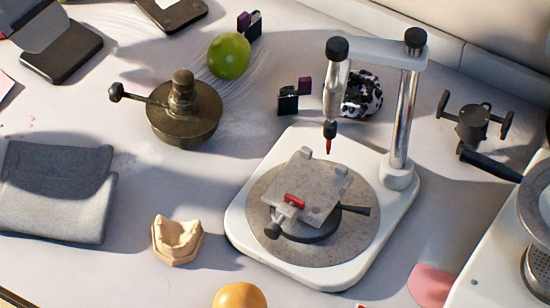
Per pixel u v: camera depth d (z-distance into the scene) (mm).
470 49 2127
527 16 2047
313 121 2120
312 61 2188
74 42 2205
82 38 2210
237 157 2084
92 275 1970
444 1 2115
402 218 2014
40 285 1962
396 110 1917
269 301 1939
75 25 2226
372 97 2106
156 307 1937
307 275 1935
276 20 2240
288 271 1945
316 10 2250
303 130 2082
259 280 1959
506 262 1813
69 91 2164
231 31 2228
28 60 2186
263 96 2150
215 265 1975
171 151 2093
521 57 2106
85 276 1969
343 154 2054
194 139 2070
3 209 2004
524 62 2109
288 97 2098
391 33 2192
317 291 1946
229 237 1982
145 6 2246
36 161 2079
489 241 1832
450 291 1805
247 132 2110
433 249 1982
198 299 1943
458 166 2065
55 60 2185
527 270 1788
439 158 2074
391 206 1999
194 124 2068
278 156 2055
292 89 2088
